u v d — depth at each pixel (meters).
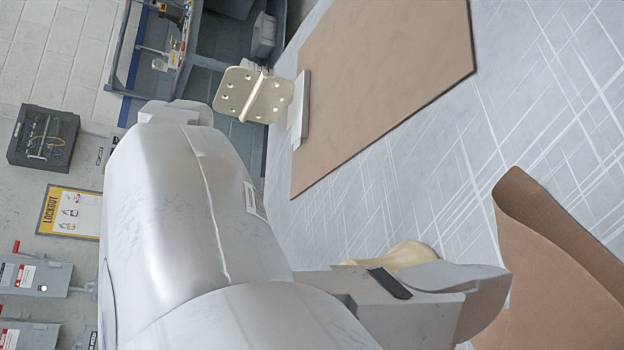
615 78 0.204
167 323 0.072
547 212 0.222
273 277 0.093
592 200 0.203
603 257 0.193
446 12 0.328
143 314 0.083
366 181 0.398
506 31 0.273
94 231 2.911
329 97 0.504
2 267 2.563
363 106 0.423
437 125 0.318
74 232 2.860
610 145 0.200
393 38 0.394
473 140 0.282
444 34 0.325
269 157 0.689
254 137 3.674
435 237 0.298
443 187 0.300
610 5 0.213
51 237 2.818
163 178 0.103
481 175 0.270
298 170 0.553
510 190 0.235
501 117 0.264
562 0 0.239
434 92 0.324
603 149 0.203
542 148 0.233
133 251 0.092
